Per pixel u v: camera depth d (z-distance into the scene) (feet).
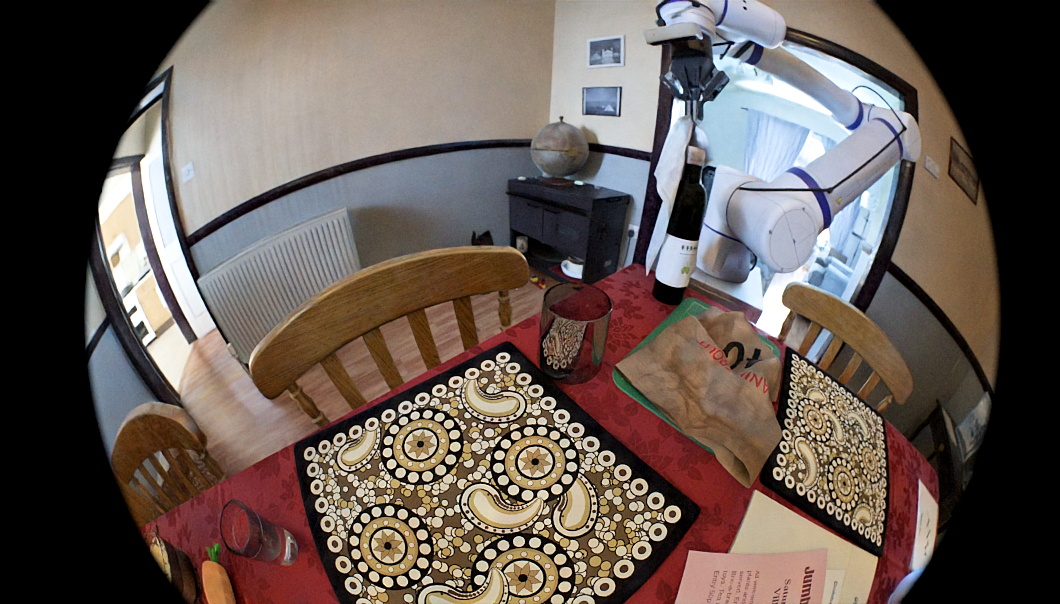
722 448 0.749
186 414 0.349
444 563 0.480
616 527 0.592
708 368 1.002
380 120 3.449
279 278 3.142
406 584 0.402
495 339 1.228
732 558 0.436
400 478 0.668
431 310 5.381
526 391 0.990
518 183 5.779
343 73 2.393
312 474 0.588
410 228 5.101
